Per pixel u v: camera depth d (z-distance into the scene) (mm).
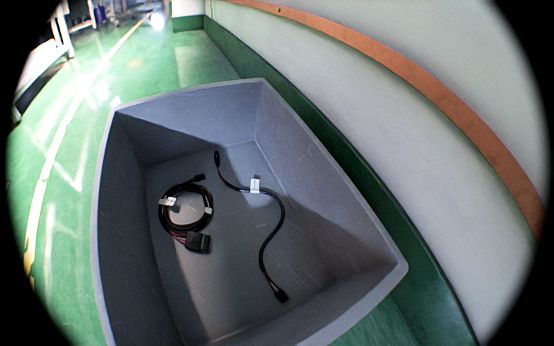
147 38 1009
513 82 72
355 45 213
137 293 144
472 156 135
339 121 322
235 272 266
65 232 212
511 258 89
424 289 202
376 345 210
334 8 233
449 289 162
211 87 295
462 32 99
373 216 188
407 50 168
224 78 658
